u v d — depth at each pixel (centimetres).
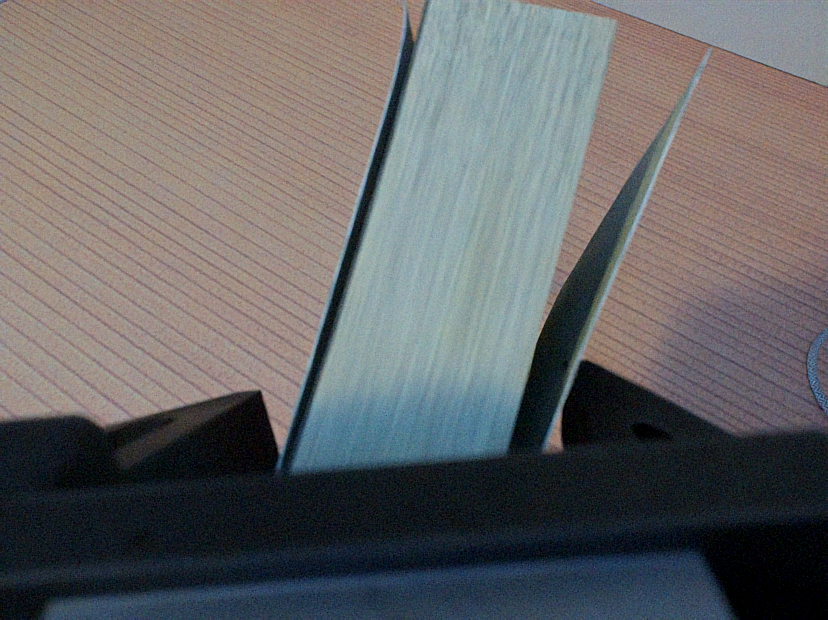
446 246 8.8
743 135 53.5
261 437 9.3
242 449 8.4
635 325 42.8
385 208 9.0
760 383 40.2
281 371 41.2
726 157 52.1
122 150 53.5
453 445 8.1
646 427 7.9
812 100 56.0
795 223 47.9
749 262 45.8
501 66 9.4
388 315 8.6
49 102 57.2
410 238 8.8
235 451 8.2
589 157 52.3
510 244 8.7
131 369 41.4
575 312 11.7
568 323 12.3
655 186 50.3
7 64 60.5
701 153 52.4
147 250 47.2
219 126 55.1
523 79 9.3
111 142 54.1
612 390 8.6
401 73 9.9
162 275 45.8
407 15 10.0
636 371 40.8
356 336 8.6
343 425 8.3
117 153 53.3
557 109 9.1
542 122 9.1
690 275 45.2
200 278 45.6
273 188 50.7
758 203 49.1
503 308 8.4
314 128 54.8
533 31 9.5
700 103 56.0
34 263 46.6
